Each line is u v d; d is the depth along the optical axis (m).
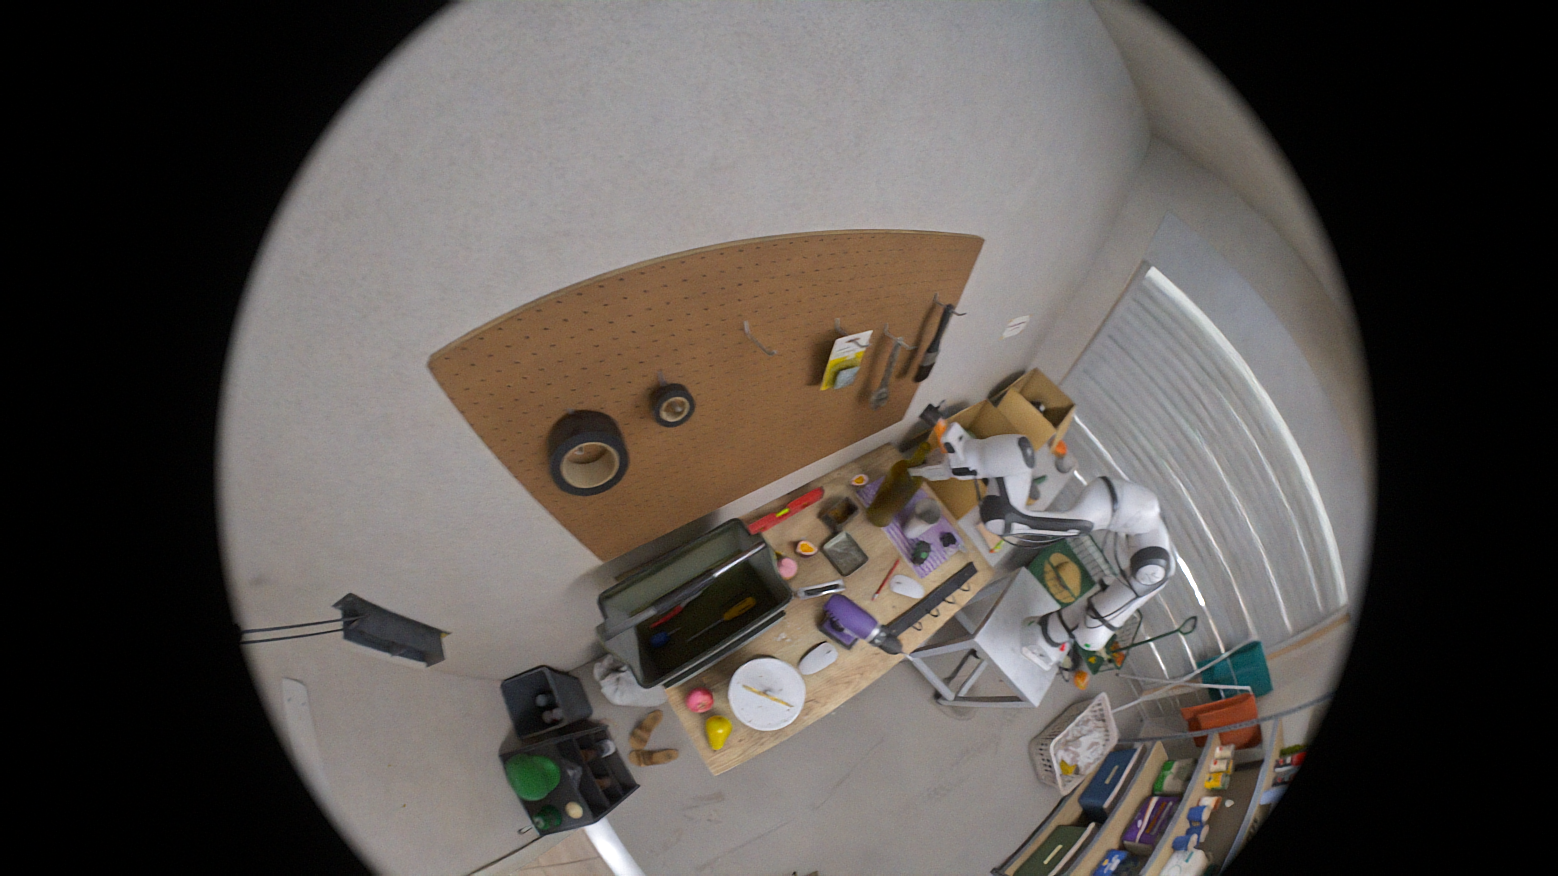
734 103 0.228
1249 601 0.672
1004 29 0.160
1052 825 0.907
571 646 1.128
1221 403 0.779
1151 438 1.231
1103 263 1.020
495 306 0.261
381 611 0.350
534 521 0.545
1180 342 0.906
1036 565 1.685
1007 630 0.977
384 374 0.196
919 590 0.950
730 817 1.088
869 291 0.557
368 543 0.276
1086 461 1.672
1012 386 1.387
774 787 1.205
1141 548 0.472
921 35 0.185
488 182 0.159
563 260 0.279
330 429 0.154
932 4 0.134
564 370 0.361
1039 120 0.349
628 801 1.048
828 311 0.548
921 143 0.357
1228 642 0.782
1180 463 1.091
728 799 1.144
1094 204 0.683
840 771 1.272
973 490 1.105
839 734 1.383
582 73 0.126
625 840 0.909
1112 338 1.262
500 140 0.134
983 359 1.187
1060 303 1.219
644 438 0.541
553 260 0.271
